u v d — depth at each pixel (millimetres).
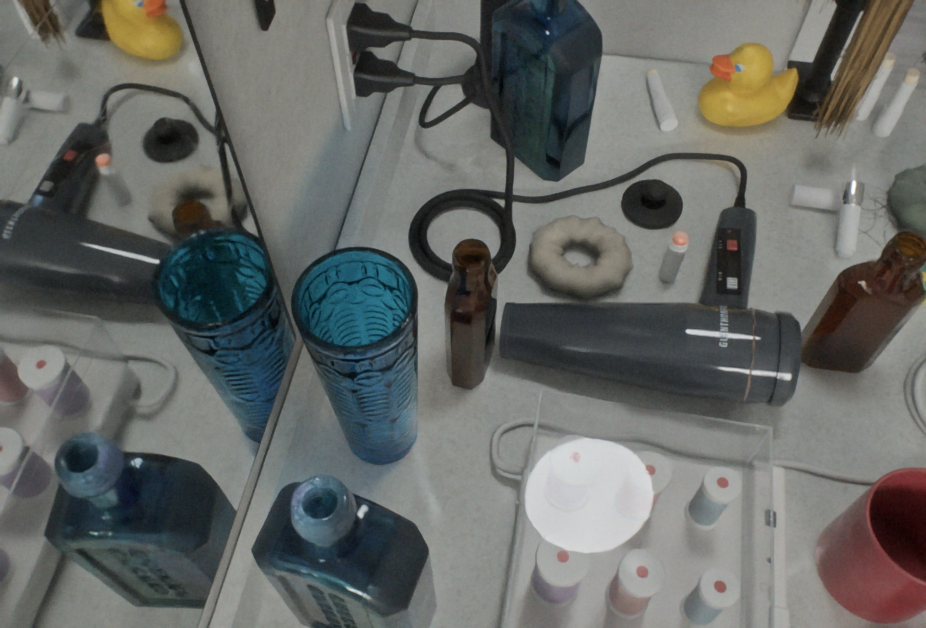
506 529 659
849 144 862
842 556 591
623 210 822
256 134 522
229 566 591
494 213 820
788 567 636
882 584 561
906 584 543
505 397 721
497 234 816
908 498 608
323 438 706
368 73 688
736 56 821
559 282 759
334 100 674
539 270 773
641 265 790
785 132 874
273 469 629
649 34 1987
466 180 854
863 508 563
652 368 671
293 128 588
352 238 744
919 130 869
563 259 773
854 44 723
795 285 772
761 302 763
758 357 647
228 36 461
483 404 718
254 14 491
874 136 867
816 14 1841
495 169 861
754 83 826
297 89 584
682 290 773
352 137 744
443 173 860
